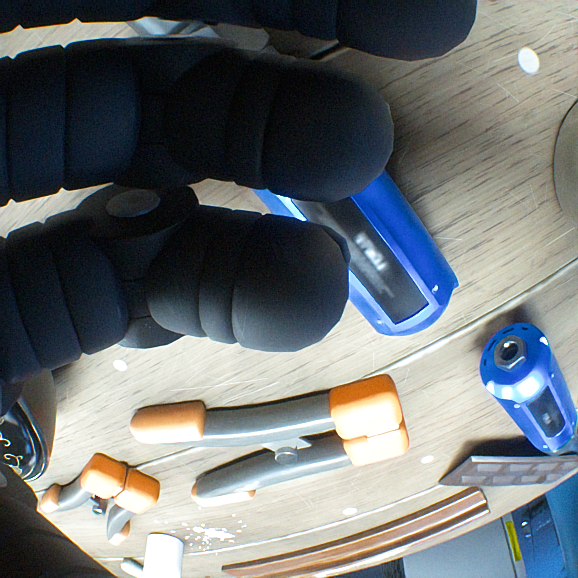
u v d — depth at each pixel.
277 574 0.393
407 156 0.177
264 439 0.235
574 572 0.434
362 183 0.054
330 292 0.058
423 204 0.189
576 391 0.270
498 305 0.221
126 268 0.057
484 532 1.205
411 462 0.294
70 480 0.310
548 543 3.107
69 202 0.183
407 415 0.264
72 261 0.053
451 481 0.301
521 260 0.206
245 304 0.056
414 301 0.159
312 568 0.378
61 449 0.284
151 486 0.282
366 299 0.162
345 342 0.229
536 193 0.185
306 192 0.054
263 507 0.322
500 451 0.300
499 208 0.190
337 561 0.371
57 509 0.306
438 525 0.341
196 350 0.229
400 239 0.151
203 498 0.272
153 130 0.053
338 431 0.233
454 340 0.233
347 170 0.051
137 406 0.253
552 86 0.155
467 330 0.230
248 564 0.391
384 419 0.226
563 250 0.203
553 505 0.614
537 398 0.190
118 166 0.053
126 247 0.055
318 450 0.255
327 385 0.245
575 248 0.202
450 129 0.170
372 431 0.232
